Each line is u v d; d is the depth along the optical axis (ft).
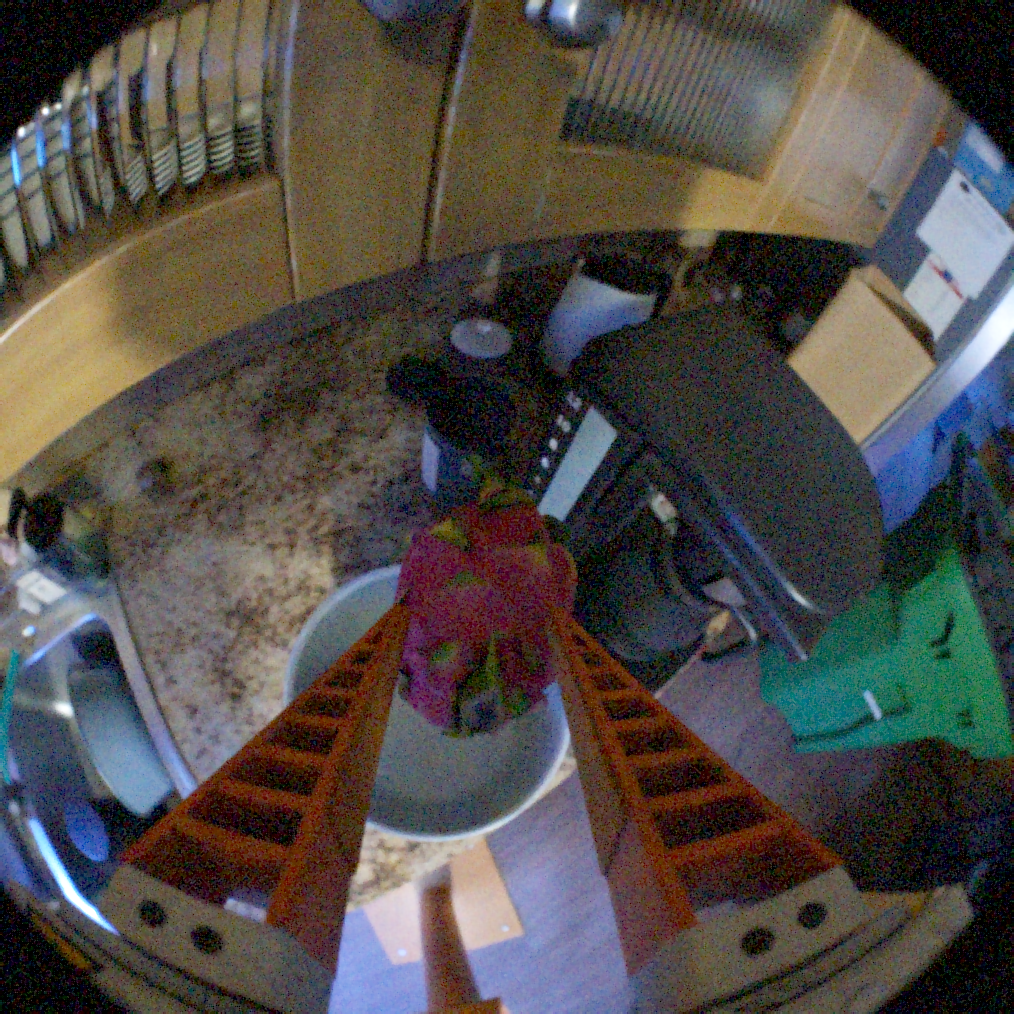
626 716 0.290
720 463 0.795
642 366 0.878
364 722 0.254
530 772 1.023
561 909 3.402
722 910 3.444
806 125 0.629
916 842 3.783
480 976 2.847
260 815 0.171
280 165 0.334
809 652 0.728
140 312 0.344
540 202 0.596
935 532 2.696
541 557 0.516
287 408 1.998
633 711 0.289
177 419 1.588
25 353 0.240
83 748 1.472
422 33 0.247
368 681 0.299
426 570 0.509
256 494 1.771
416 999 2.548
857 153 0.882
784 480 0.818
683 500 0.843
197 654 1.420
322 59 0.227
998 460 5.425
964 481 2.429
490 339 2.061
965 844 3.359
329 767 0.203
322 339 1.844
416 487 1.929
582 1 0.201
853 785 4.386
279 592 1.610
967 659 1.939
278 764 0.205
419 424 2.083
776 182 0.844
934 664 2.397
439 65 0.300
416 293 2.021
